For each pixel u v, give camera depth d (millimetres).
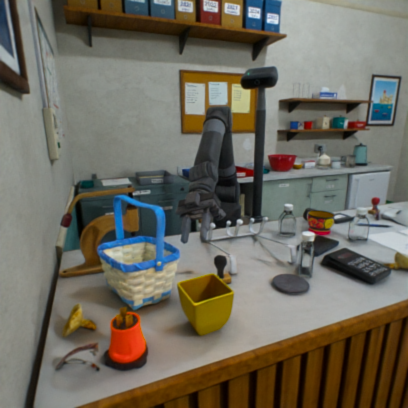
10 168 511
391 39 3301
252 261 860
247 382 548
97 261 818
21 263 513
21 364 449
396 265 792
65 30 2148
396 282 734
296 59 2915
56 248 933
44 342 624
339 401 695
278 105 2965
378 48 3263
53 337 553
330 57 3057
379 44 3255
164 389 448
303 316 606
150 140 2572
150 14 2105
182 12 2191
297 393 631
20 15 776
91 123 2364
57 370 477
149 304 654
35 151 772
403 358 741
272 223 1202
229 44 2627
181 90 2546
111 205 2090
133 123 2484
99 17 2023
